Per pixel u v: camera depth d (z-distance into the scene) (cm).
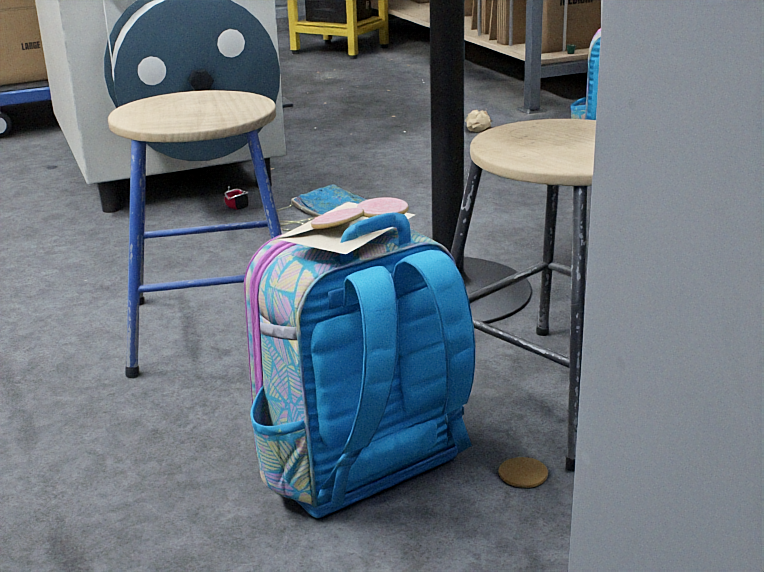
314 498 146.1
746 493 53.5
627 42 55.8
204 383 188.5
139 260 185.9
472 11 417.0
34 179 308.8
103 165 268.7
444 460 159.9
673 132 53.6
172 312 217.5
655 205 56.3
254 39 248.1
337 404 141.3
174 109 190.8
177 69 243.5
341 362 139.6
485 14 407.3
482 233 254.7
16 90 349.6
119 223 270.0
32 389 188.3
